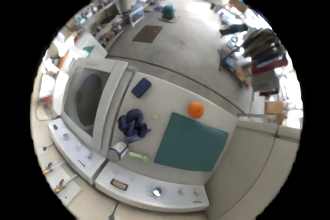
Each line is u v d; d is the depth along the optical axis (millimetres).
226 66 1228
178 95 381
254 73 830
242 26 494
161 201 263
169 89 378
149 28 1173
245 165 249
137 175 376
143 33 1177
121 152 285
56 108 398
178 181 406
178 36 1234
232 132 413
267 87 730
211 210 227
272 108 1130
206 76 1310
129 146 379
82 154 280
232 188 235
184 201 284
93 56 803
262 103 1473
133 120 355
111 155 257
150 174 393
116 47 1166
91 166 263
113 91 341
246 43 531
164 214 259
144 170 390
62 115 305
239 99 1381
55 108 379
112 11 503
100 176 251
